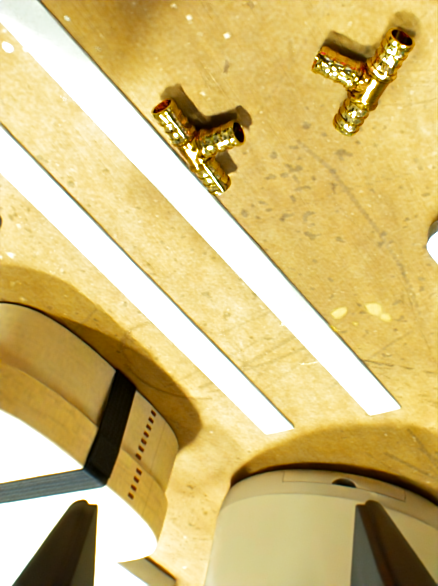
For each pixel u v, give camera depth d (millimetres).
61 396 422
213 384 462
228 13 297
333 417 466
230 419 484
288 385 451
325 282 389
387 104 314
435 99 309
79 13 308
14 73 332
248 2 293
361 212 354
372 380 432
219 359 441
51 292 428
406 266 372
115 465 434
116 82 327
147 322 432
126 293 415
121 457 440
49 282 422
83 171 364
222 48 308
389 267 375
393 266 374
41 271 417
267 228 370
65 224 387
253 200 359
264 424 478
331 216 359
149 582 637
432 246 342
